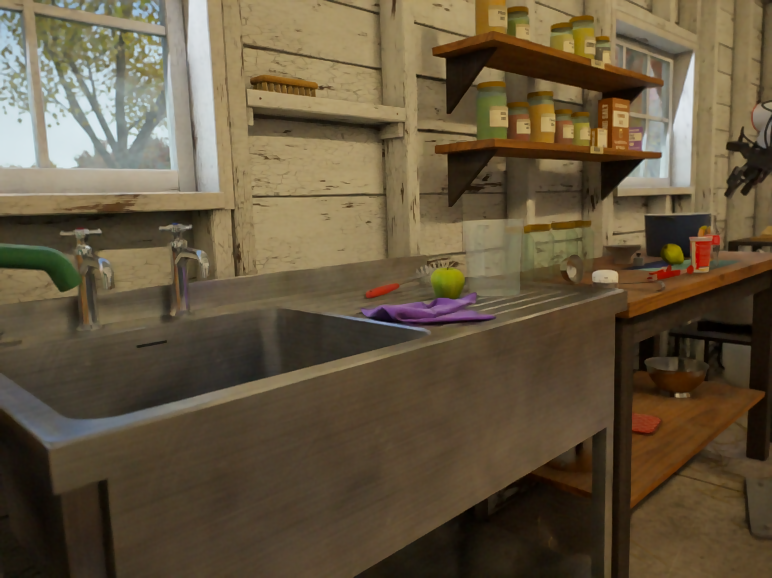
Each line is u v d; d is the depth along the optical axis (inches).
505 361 41.94
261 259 60.63
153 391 45.38
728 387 100.37
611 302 52.04
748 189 69.80
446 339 37.00
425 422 36.50
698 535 78.34
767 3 166.19
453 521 68.77
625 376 59.85
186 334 47.06
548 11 93.27
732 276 77.06
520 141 68.49
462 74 70.02
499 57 71.78
